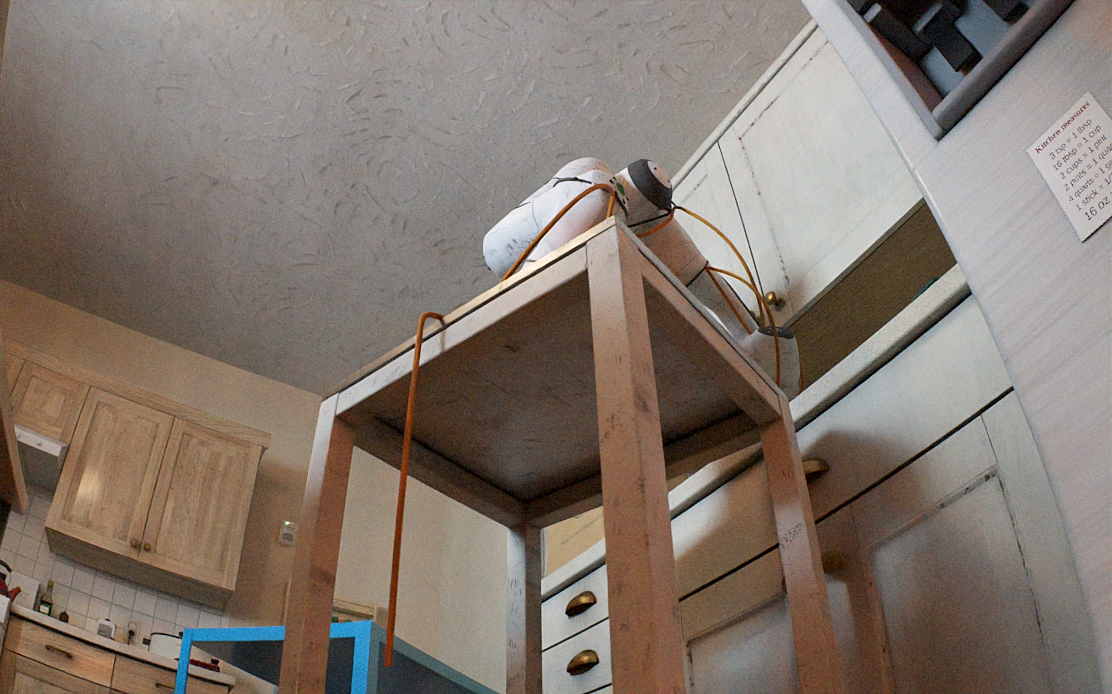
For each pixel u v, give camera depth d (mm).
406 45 2564
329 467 896
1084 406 499
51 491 2954
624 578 532
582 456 1087
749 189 1957
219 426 3341
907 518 858
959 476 806
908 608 804
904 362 948
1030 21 612
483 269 3444
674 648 501
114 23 2341
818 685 732
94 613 2758
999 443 766
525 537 1147
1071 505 482
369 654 1710
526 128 2867
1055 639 602
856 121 1630
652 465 593
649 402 638
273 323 3691
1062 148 574
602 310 702
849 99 1674
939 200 719
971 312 863
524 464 1102
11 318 3274
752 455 1153
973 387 828
